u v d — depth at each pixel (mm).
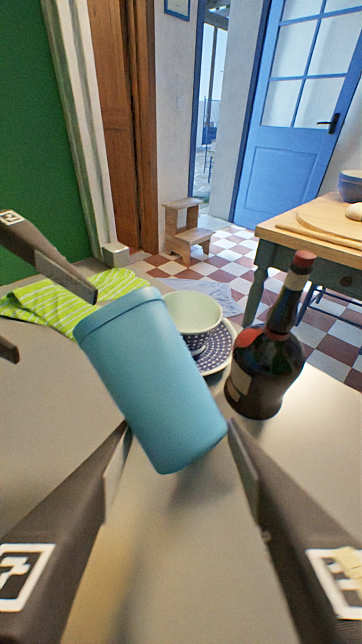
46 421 241
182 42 1701
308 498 88
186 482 205
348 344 1540
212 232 2309
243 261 2382
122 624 148
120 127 1916
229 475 210
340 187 1148
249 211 2945
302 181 2429
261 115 2447
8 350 140
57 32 307
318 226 852
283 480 97
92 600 155
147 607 153
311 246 805
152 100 1721
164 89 1759
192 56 1796
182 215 2467
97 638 144
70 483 95
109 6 1566
